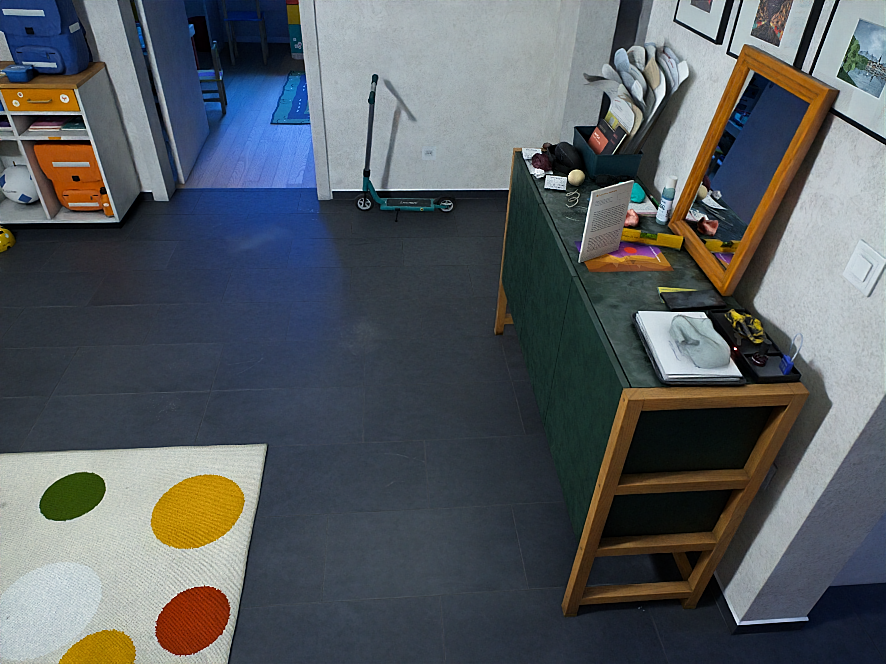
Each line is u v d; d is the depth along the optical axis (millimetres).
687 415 1395
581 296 1596
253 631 1774
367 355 2753
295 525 2054
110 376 2592
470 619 1823
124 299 3027
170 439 2331
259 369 2657
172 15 3954
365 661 1719
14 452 2258
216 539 1998
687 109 2001
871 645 1801
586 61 3217
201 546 1976
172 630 1764
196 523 2042
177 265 3284
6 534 1987
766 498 1632
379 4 3305
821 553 1585
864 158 1268
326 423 2421
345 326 2914
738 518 1598
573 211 1974
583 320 1582
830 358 1381
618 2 3058
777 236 1557
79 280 3143
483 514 2113
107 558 1933
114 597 1835
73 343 2752
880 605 1899
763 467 1476
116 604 1818
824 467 1410
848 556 1605
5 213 3507
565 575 1944
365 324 2932
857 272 1279
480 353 2790
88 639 1736
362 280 3228
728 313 1492
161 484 2161
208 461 2245
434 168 3892
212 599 1838
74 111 3127
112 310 2953
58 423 2376
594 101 3348
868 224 1262
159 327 2862
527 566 1964
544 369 1995
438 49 3467
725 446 1473
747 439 1464
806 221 1448
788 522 1544
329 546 1997
